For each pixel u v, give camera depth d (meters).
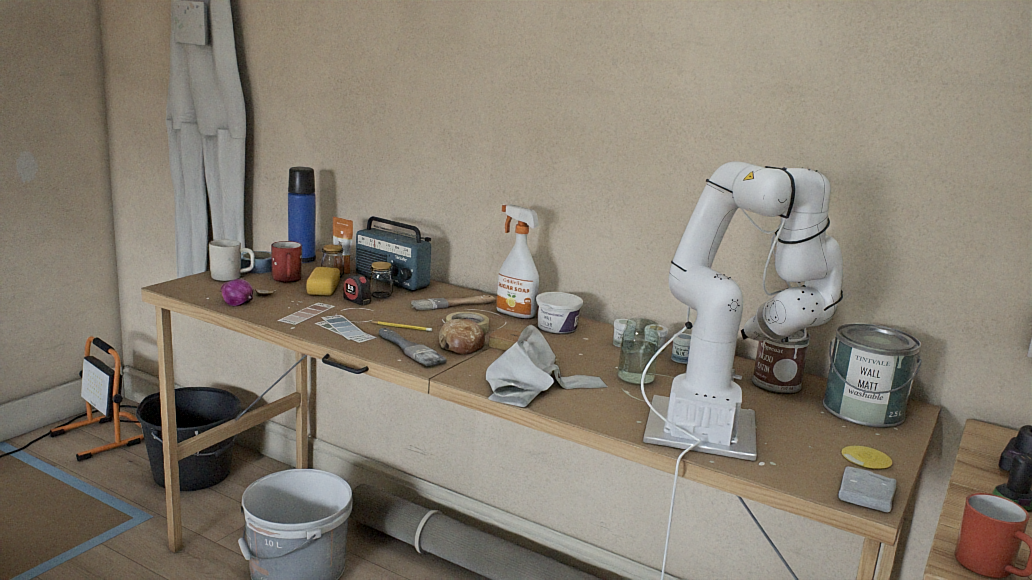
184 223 2.849
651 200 2.078
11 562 2.346
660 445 1.569
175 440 2.351
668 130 2.018
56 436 3.016
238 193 2.709
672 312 2.114
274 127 2.654
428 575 2.413
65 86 2.905
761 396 1.810
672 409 1.588
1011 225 1.704
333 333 1.993
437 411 2.570
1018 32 1.629
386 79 2.399
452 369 1.838
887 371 1.668
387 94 2.408
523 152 2.228
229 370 3.015
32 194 2.886
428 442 2.615
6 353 2.923
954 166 1.733
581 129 2.131
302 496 2.484
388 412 2.672
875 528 1.377
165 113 2.893
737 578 2.183
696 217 1.627
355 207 2.558
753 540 2.137
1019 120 1.659
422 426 2.613
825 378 1.928
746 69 1.898
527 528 2.470
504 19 2.173
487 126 2.266
